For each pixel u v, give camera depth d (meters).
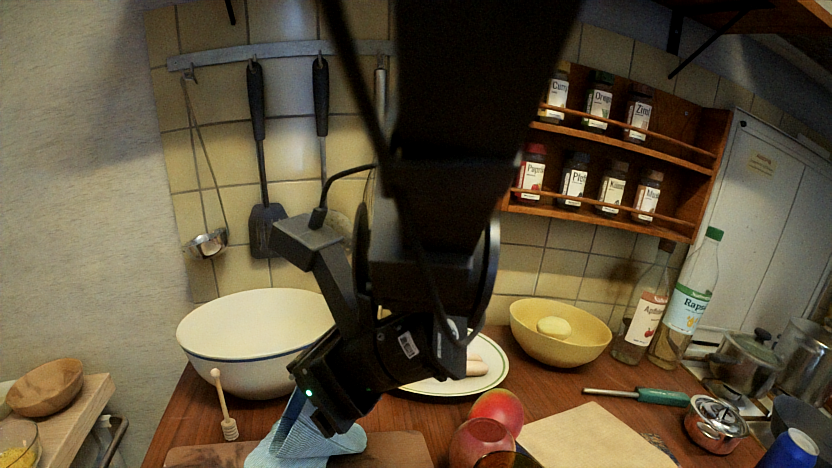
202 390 0.633
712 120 0.425
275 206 0.608
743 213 0.551
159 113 0.483
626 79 0.429
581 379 0.652
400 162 0.092
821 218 0.512
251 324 0.690
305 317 0.674
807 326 0.591
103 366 0.826
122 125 0.491
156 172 0.558
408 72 0.061
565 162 0.550
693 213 0.543
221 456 0.494
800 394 0.637
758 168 0.478
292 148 0.550
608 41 0.394
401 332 0.271
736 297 0.691
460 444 0.432
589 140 0.479
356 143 0.549
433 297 0.142
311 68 0.459
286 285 0.727
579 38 0.399
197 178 0.570
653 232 0.567
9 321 0.713
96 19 0.358
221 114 0.499
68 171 0.528
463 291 0.184
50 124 0.462
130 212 0.601
